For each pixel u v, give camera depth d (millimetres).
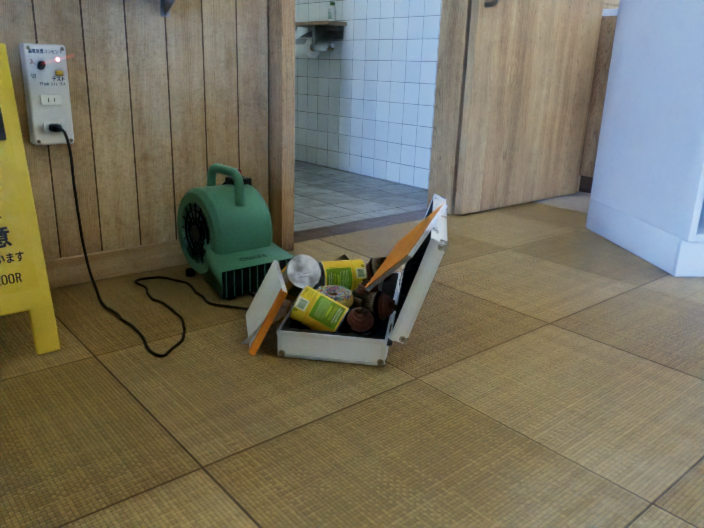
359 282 1425
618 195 2153
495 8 2328
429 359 1261
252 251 1602
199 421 1016
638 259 2002
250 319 1374
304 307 1247
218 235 1537
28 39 1412
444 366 1235
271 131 1874
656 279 1812
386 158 3228
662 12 1903
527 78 2562
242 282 1534
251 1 1743
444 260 1922
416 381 1170
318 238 2120
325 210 2533
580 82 2826
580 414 1076
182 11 1624
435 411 1070
